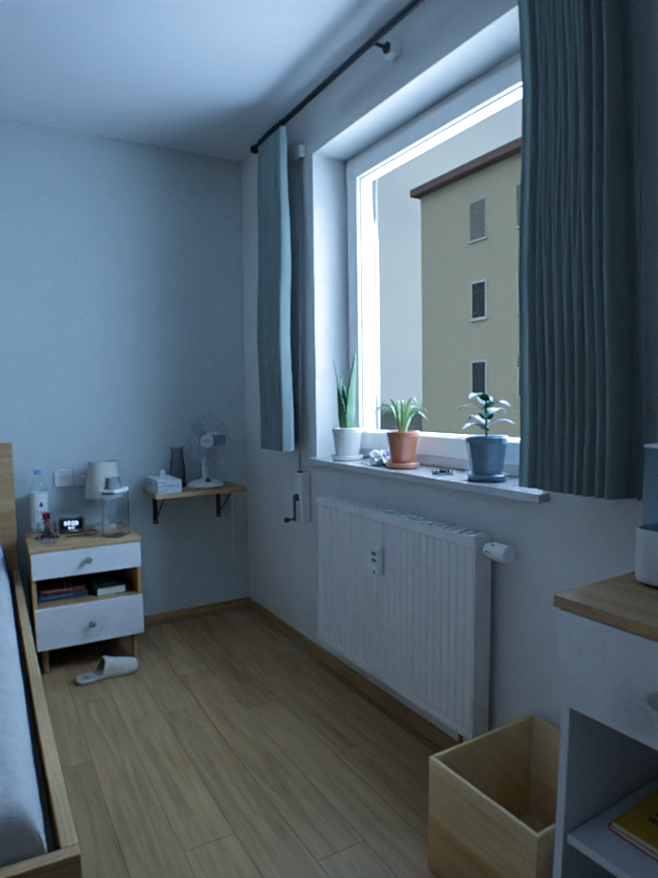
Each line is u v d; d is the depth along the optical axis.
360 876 1.370
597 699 0.955
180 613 3.094
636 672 0.893
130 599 2.579
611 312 1.189
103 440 2.868
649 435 1.269
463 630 1.677
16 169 2.606
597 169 1.197
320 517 2.379
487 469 1.710
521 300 1.385
